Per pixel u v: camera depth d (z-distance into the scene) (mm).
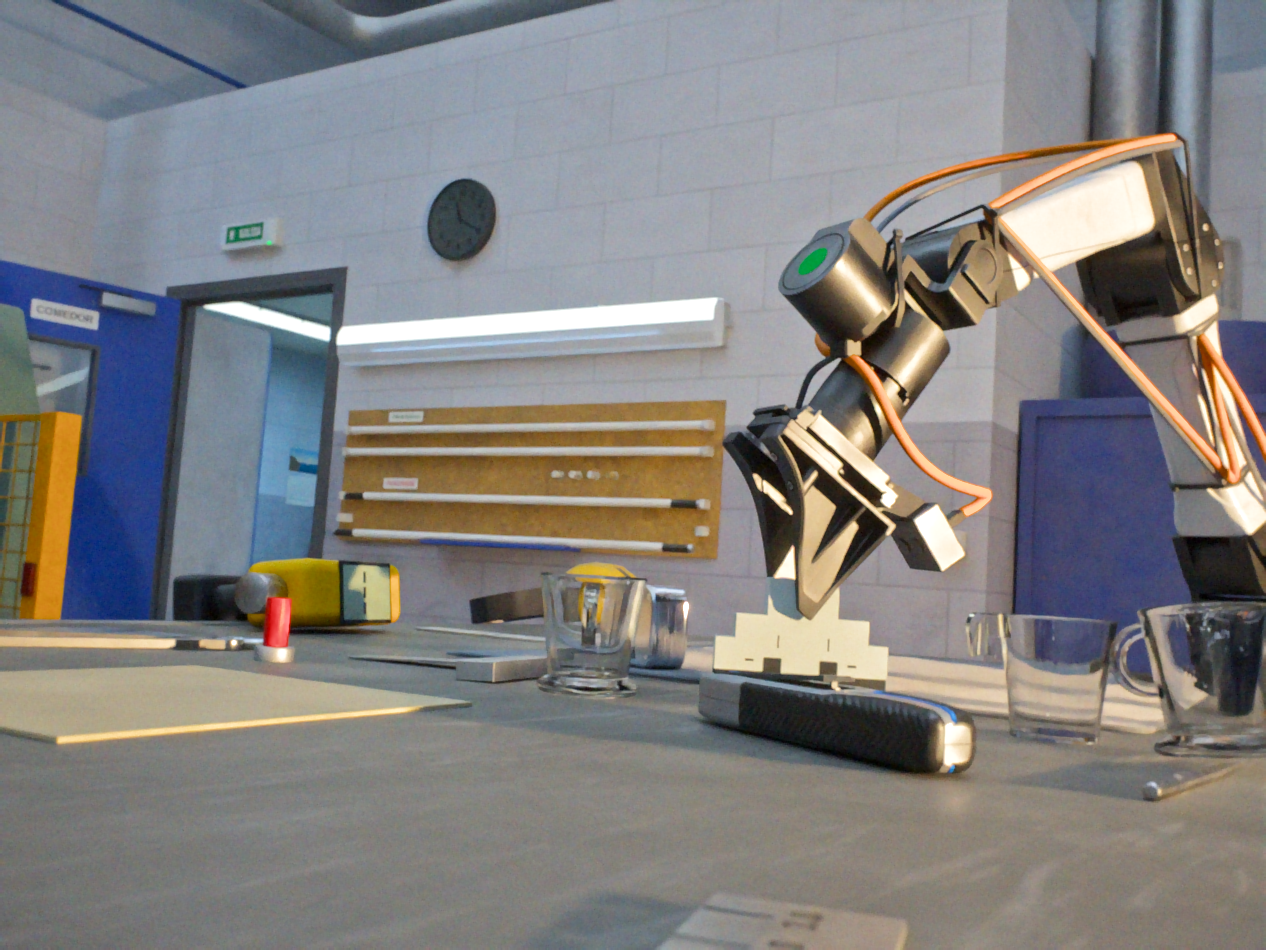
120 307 4943
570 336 3950
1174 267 948
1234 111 4362
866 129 3587
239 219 5056
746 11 3855
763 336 3690
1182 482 1027
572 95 4191
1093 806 414
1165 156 937
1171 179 941
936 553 811
